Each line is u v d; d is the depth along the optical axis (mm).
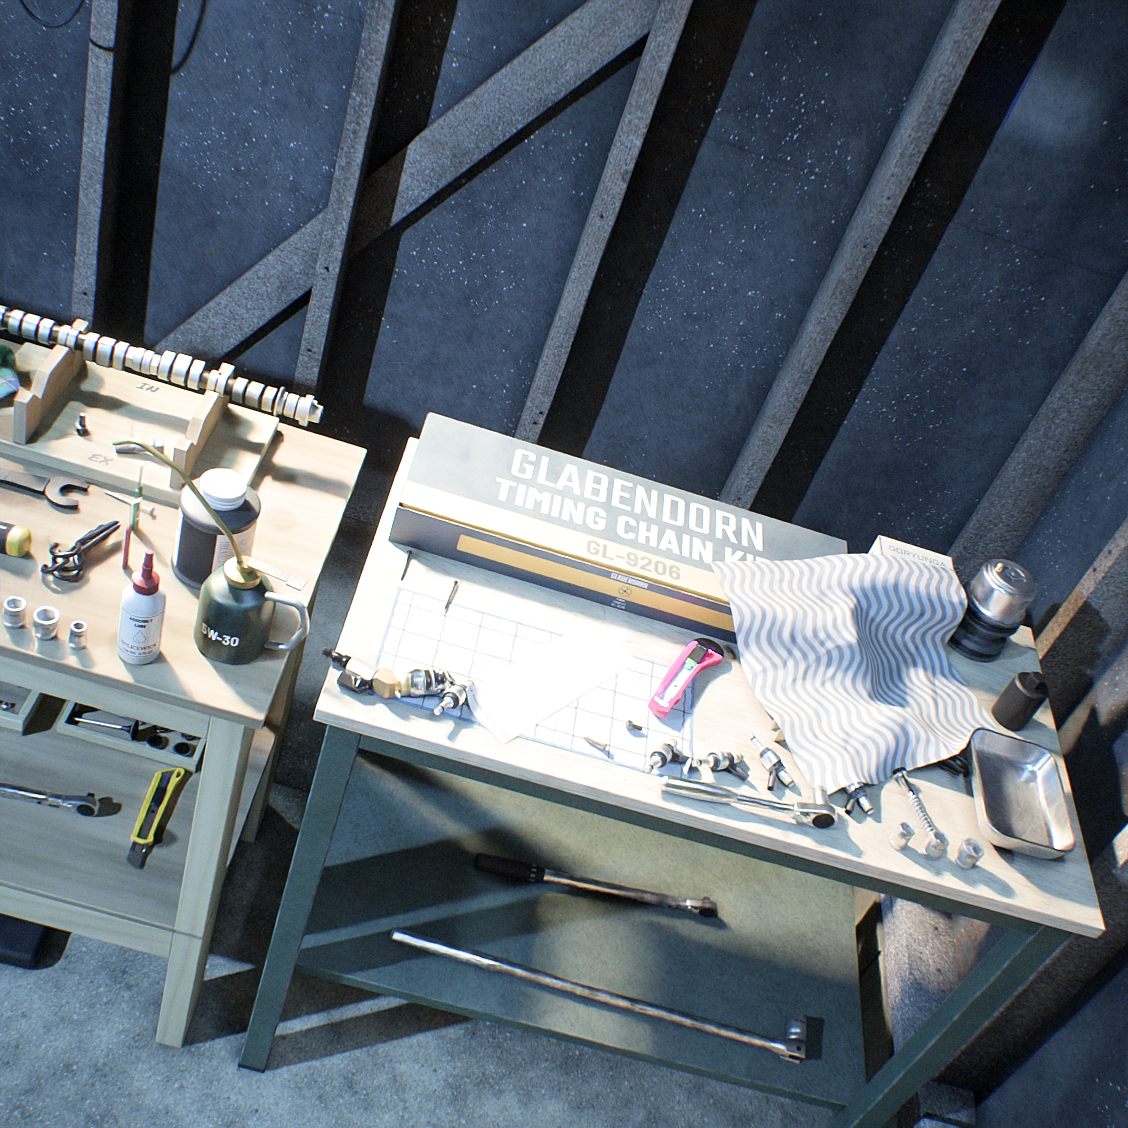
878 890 1460
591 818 2078
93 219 2165
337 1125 1846
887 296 2195
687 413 2384
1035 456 2138
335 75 2057
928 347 2246
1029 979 1690
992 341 2226
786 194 2102
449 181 2127
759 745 1471
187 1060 1852
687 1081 2055
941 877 1426
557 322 2194
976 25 1820
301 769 2232
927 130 1922
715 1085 2064
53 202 2251
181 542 1450
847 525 2502
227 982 1956
